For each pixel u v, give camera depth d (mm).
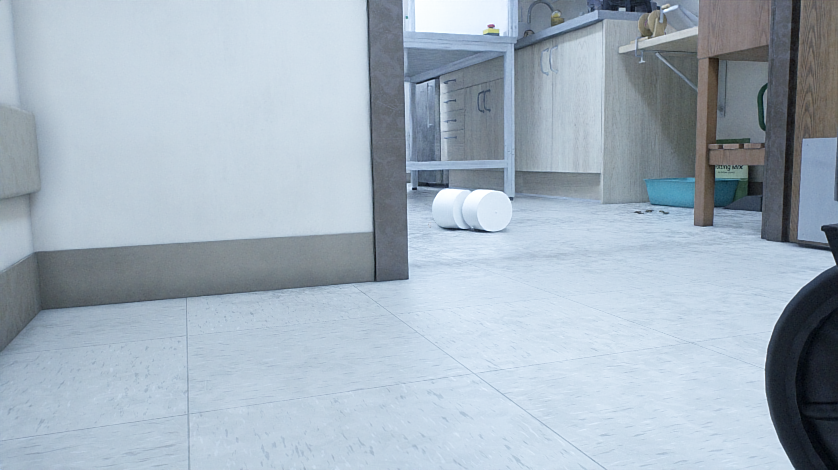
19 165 935
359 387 696
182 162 1153
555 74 3470
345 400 659
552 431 575
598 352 802
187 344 874
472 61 3824
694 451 531
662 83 3187
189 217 1167
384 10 1234
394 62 1252
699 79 2095
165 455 544
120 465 527
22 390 708
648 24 2892
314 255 1247
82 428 603
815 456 416
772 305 1026
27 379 744
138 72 1114
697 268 1365
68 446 565
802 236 1618
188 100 1146
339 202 1256
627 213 2644
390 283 1270
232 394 683
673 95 3217
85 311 1082
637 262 1455
